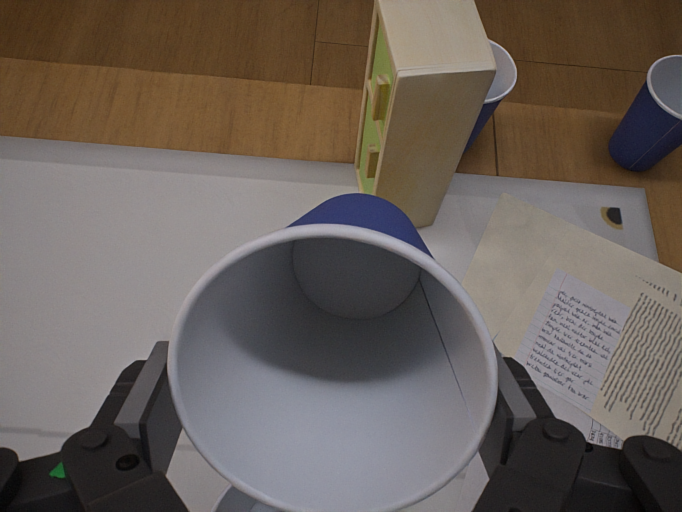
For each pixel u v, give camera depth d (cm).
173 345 12.9
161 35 141.8
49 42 138.1
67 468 10.3
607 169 58.6
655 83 54.9
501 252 53.4
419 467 14.5
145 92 58.1
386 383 18.5
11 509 10.1
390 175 44.1
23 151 53.9
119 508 8.8
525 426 12.4
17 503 10.1
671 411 48.1
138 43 140.2
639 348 50.4
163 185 53.6
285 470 15.1
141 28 142.3
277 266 20.4
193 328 13.6
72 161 53.9
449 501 44.0
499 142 59.0
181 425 14.8
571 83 145.9
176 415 14.3
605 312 51.5
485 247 53.5
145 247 50.8
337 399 18.2
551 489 9.5
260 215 53.1
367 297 22.5
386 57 37.1
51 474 10.7
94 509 8.8
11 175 52.8
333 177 55.4
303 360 19.5
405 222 18.3
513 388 13.2
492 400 12.8
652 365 49.8
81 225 51.2
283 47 143.3
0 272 48.8
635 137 54.8
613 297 52.3
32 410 44.4
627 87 146.8
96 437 10.9
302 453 15.8
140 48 139.6
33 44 137.5
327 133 57.7
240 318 17.1
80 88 57.7
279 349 19.0
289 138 57.1
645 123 52.7
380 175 43.9
